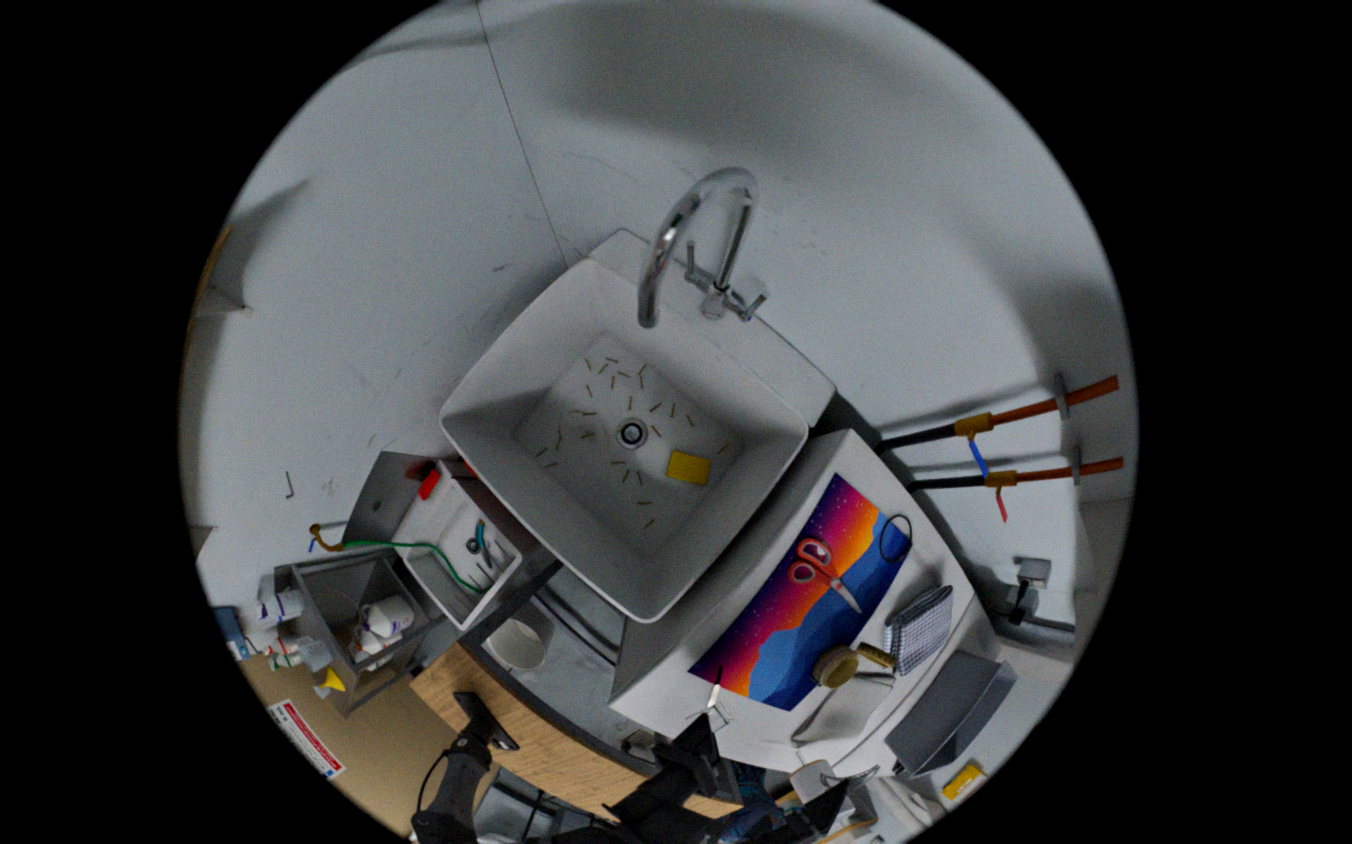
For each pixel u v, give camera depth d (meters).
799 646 0.384
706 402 0.804
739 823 0.367
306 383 0.365
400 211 0.359
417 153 0.277
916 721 0.282
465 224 0.545
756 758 0.338
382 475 0.817
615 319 0.769
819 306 0.420
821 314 0.431
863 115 0.121
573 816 0.813
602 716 1.158
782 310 0.497
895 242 0.229
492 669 0.402
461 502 1.276
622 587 0.544
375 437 0.708
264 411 0.245
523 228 0.719
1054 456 0.146
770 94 0.161
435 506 1.090
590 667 1.218
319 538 0.522
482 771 0.201
